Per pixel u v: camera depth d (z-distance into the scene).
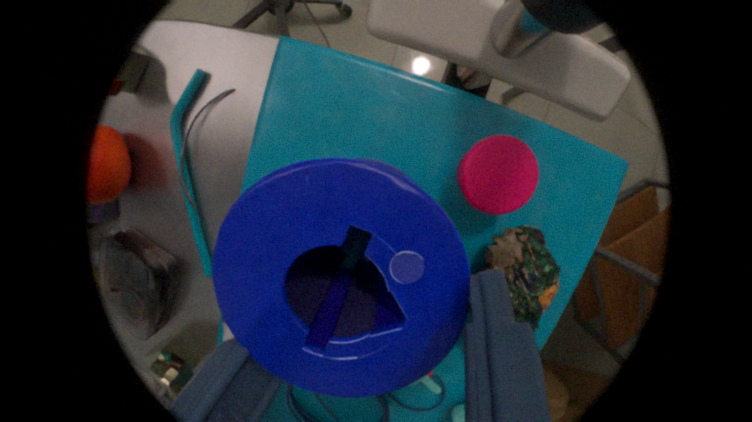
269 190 0.081
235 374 0.086
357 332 0.095
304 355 0.093
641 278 0.529
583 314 0.958
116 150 0.141
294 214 0.082
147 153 0.164
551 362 1.058
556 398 0.798
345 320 0.105
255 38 0.147
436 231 0.080
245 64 0.150
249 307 0.090
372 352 0.091
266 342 0.092
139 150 0.164
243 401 0.086
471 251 0.166
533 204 0.158
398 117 0.152
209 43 0.148
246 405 0.087
